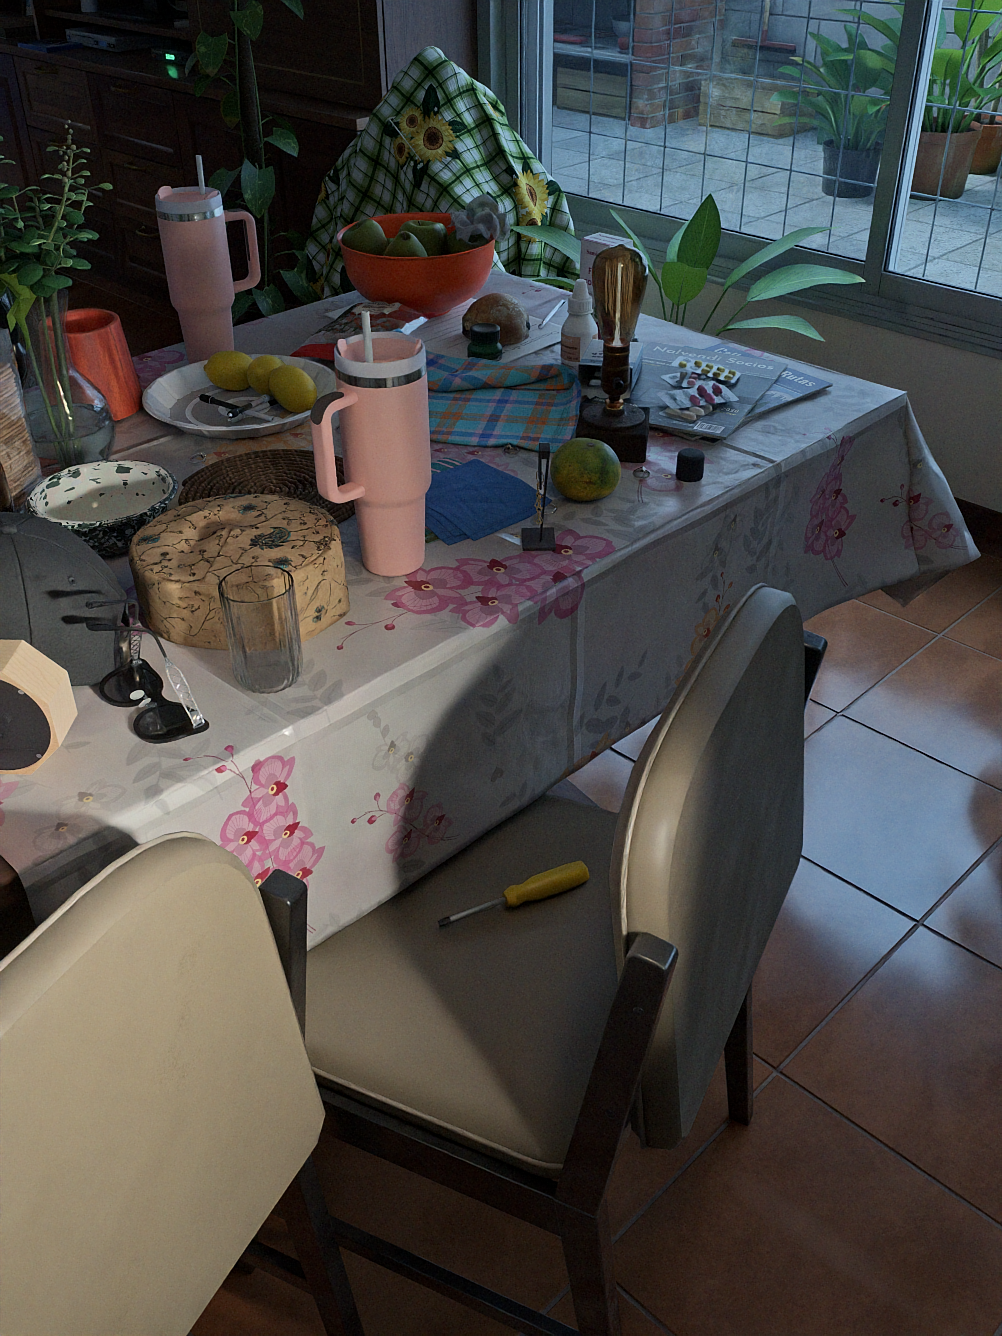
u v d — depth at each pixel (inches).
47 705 39.15
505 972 48.49
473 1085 44.54
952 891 77.72
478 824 53.11
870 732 90.93
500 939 49.99
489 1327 55.66
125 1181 32.66
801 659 46.80
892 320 112.16
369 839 48.09
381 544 50.19
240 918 35.61
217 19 140.45
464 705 49.38
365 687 44.80
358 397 46.38
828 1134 63.55
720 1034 43.46
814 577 66.66
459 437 62.07
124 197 163.83
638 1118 40.23
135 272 169.30
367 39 125.10
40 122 170.76
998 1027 68.98
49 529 44.73
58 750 41.92
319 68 131.86
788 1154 62.63
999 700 94.03
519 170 113.27
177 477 59.05
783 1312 56.08
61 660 43.51
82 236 51.63
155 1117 33.41
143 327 163.66
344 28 126.77
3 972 29.20
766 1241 58.85
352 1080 45.68
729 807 40.23
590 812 56.57
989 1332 55.27
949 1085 65.90
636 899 35.42
